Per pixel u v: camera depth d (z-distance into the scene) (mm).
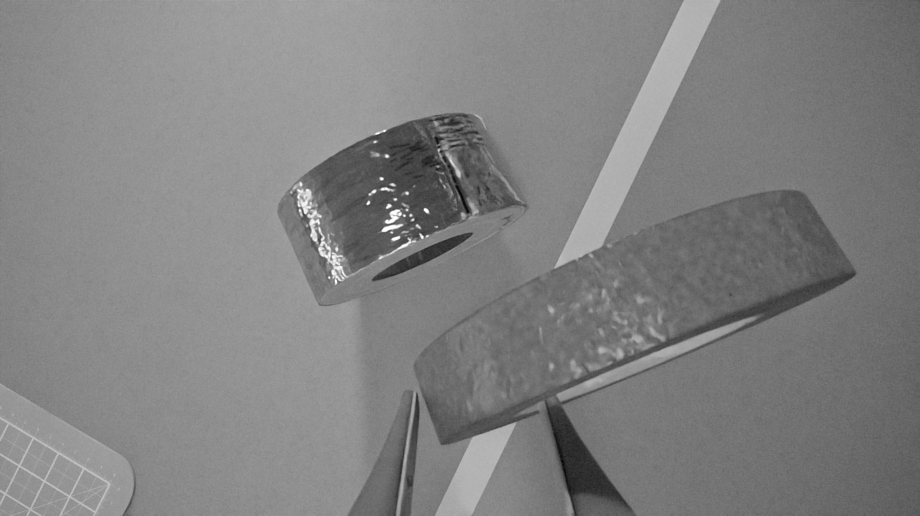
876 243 416
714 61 436
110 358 475
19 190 493
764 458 415
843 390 412
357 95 465
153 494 464
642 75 441
